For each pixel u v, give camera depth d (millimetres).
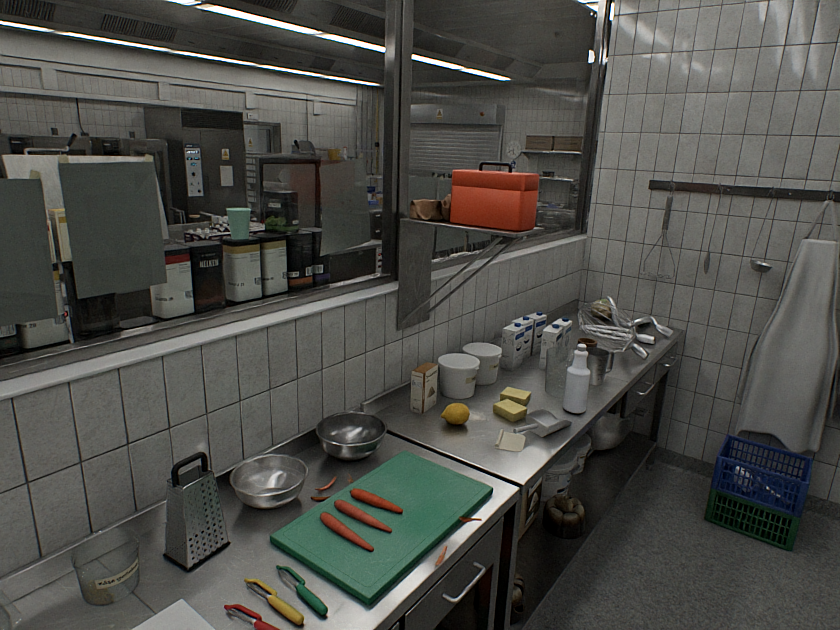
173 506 1270
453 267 2442
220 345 1488
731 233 3030
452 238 2464
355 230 1966
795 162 2799
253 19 5784
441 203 1917
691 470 3422
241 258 1751
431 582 1307
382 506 1481
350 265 5369
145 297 3804
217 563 1303
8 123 7139
